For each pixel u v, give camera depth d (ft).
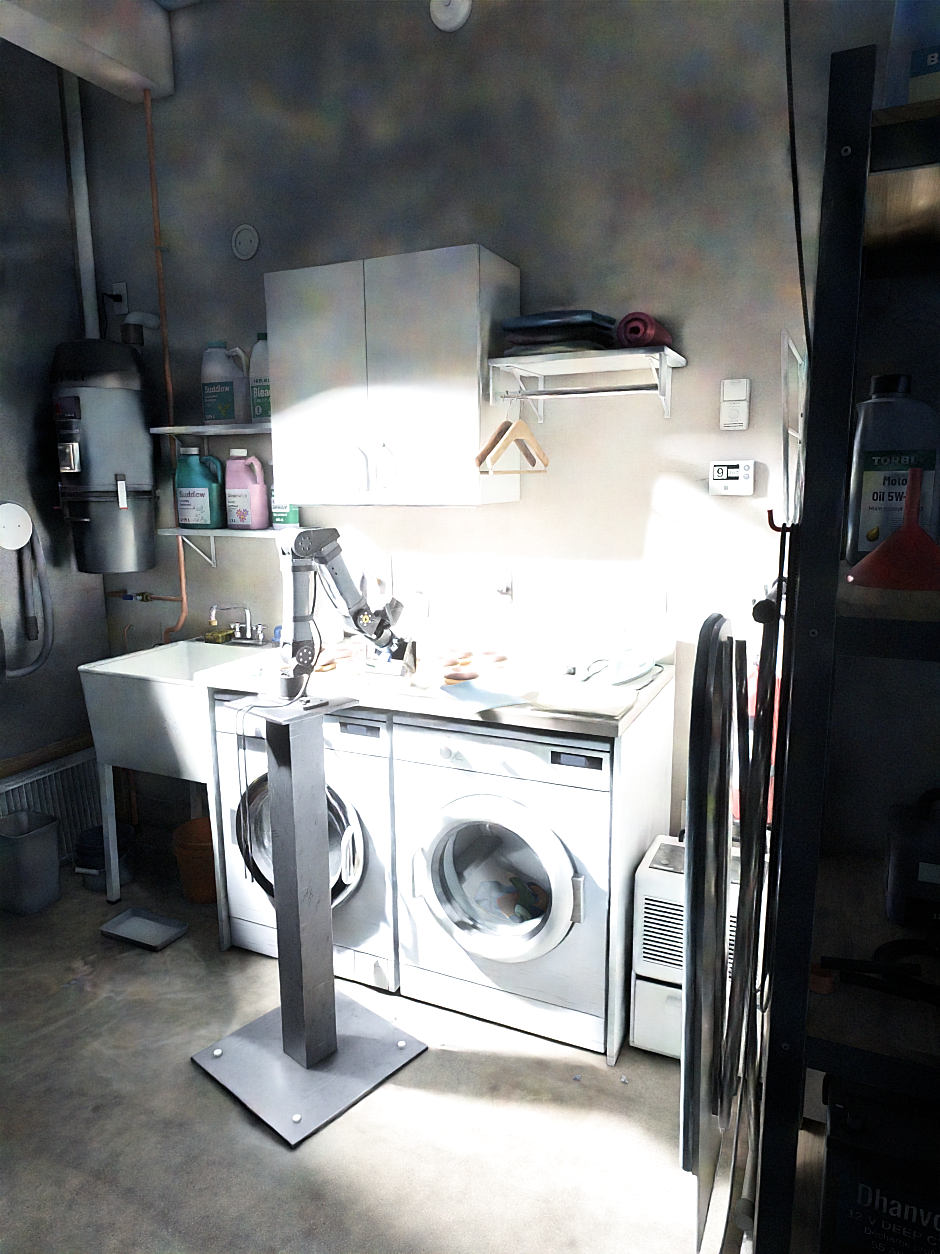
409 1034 7.227
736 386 7.468
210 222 9.715
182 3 9.305
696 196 7.446
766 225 7.247
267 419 9.088
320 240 9.138
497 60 7.992
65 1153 6.041
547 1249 5.253
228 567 10.478
